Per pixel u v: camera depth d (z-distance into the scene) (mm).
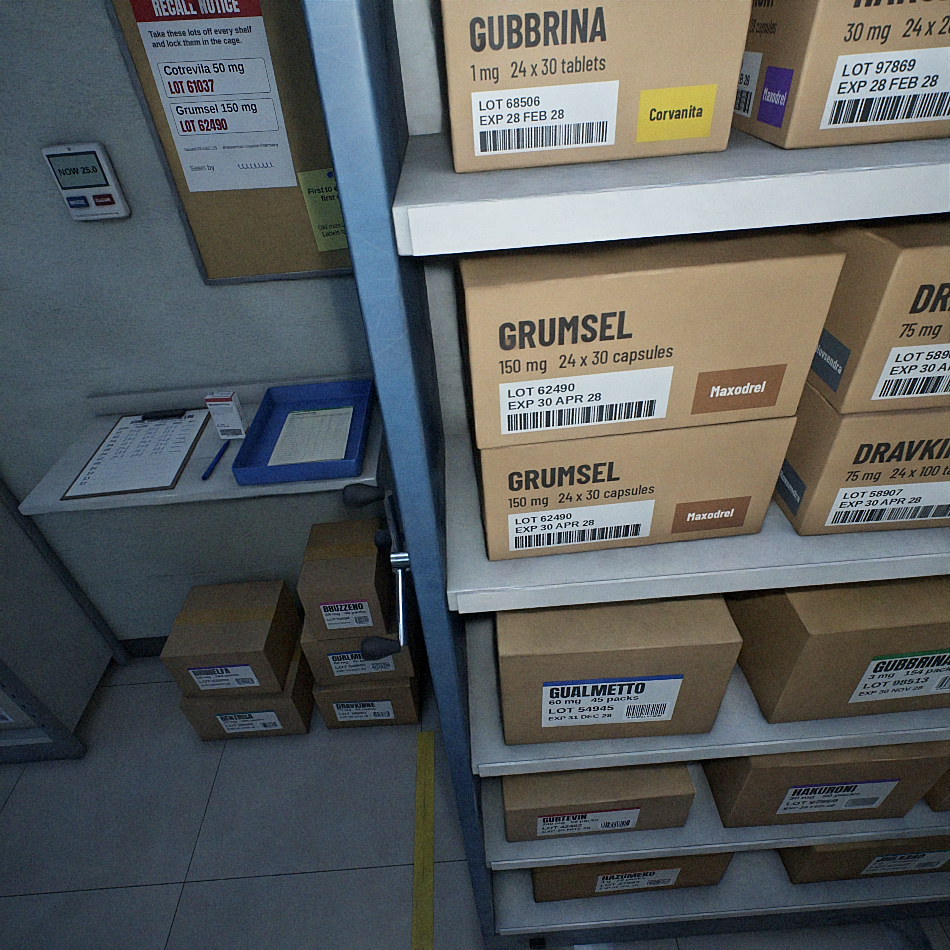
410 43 520
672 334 453
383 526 1725
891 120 388
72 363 1362
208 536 1717
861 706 782
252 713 1701
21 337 1317
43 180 1126
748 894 1253
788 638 723
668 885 1251
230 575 1822
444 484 693
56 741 1701
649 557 584
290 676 1715
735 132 463
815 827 1008
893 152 373
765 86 418
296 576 1839
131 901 1467
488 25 358
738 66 377
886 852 1168
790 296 442
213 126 1074
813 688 746
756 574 565
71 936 1418
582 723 767
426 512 497
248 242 1203
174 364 1375
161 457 1260
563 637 686
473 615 977
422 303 564
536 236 360
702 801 1052
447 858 1496
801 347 470
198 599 1706
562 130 395
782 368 480
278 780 1681
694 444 521
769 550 581
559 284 420
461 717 704
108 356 1355
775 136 409
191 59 1012
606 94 384
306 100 1057
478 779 1008
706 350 464
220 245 1204
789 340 465
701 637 674
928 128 391
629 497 554
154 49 1001
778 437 524
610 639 680
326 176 1134
